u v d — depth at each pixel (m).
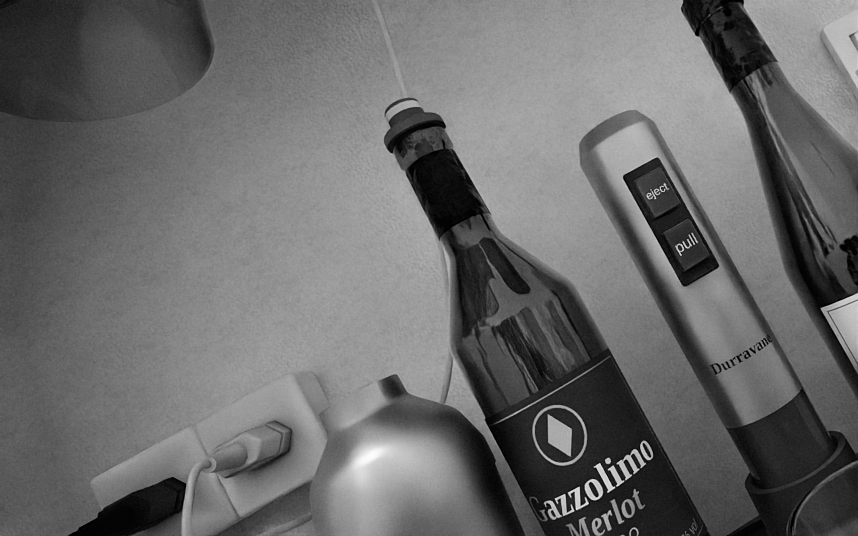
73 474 0.389
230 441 0.339
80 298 0.401
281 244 0.414
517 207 0.429
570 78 0.442
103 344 0.399
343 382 0.408
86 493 0.389
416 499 0.261
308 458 0.370
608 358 0.306
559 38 0.445
